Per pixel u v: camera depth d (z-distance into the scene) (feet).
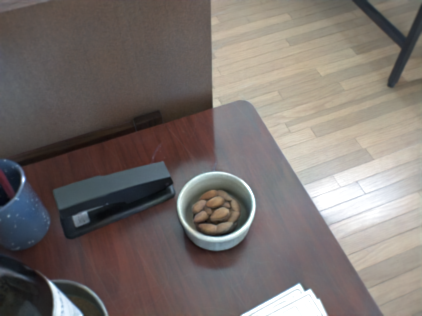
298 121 5.410
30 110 1.859
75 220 1.687
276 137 5.269
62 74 1.771
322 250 1.616
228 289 1.538
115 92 1.963
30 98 1.808
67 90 1.848
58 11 1.544
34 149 2.052
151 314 1.494
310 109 5.524
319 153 5.108
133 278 1.572
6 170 1.552
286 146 5.183
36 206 1.573
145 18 1.707
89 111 1.997
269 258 1.603
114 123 2.126
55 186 1.819
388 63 5.988
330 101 5.596
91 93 1.913
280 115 5.478
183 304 1.511
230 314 1.487
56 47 1.659
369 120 5.387
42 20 1.549
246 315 1.479
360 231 4.508
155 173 1.681
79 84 1.847
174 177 1.829
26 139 1.988
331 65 5.996
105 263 1.610
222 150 1.906
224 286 1.545
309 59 6.082
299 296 1.508
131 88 1.981
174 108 2.207
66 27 1.607
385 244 4.405
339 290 1.525
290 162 5.042
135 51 1.819
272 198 1.755
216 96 5.707
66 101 1.896
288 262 1.592
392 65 5.962
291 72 5.937
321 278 1.553
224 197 1.649
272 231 1.668
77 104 1.934
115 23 1.673
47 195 1.794
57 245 1.658
